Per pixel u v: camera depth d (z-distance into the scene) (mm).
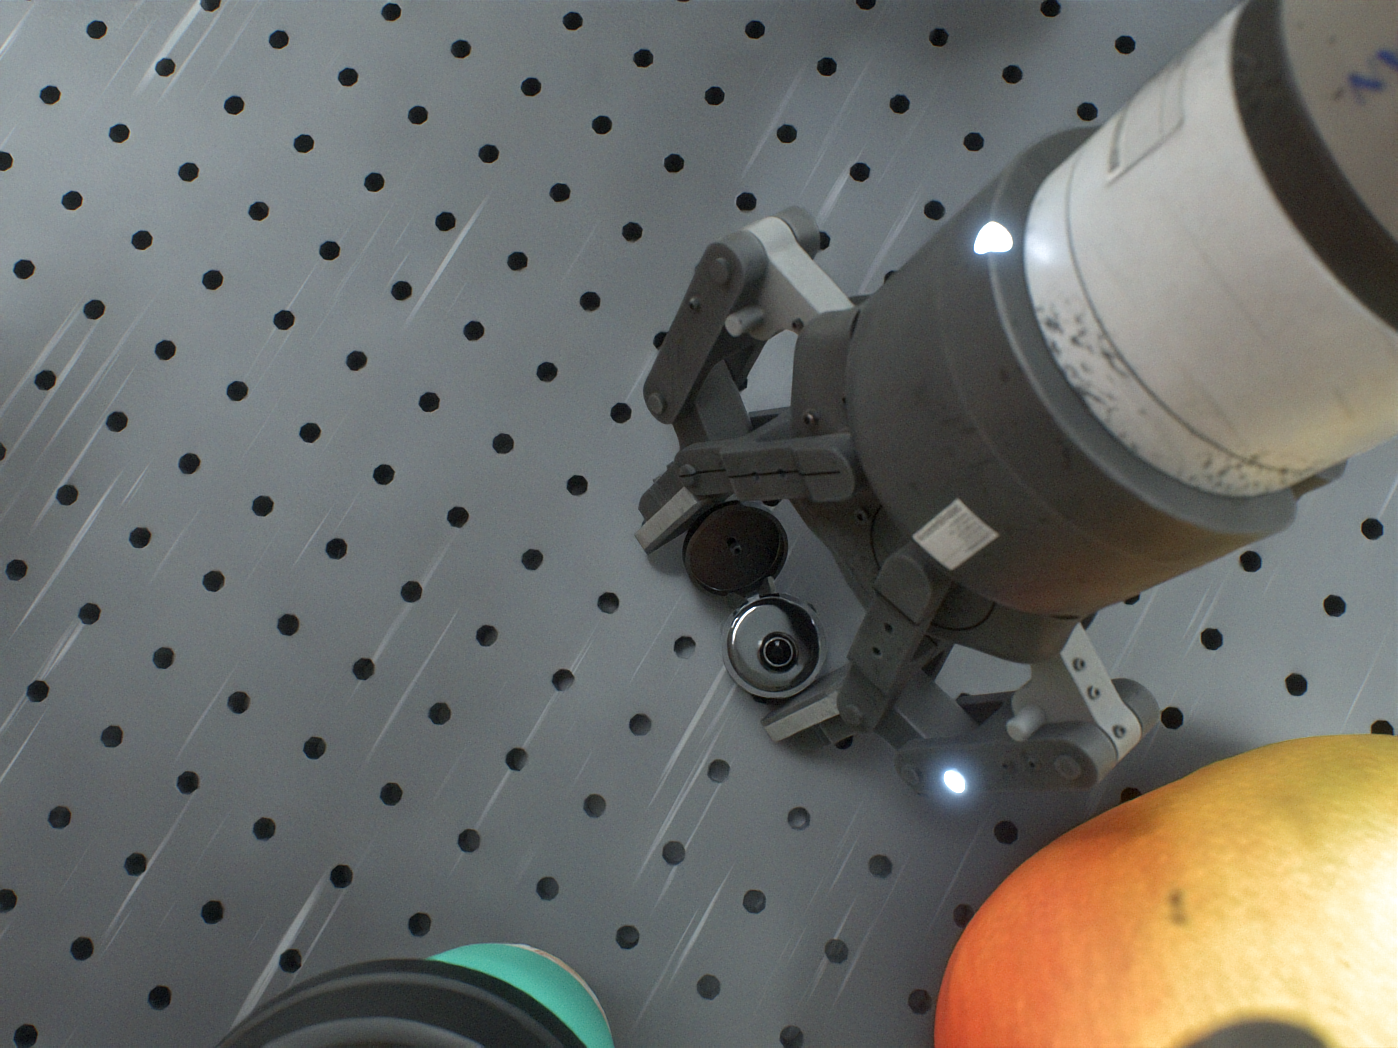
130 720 352
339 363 370
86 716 353
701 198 378
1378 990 232
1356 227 149
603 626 355
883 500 220
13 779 350
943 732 294
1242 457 181
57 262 378
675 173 380
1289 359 163
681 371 289
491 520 361
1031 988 256
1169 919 248
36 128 386
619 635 354
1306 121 149
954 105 382
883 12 388
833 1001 336
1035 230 193
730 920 340
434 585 358
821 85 384
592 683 352
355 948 340
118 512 363
